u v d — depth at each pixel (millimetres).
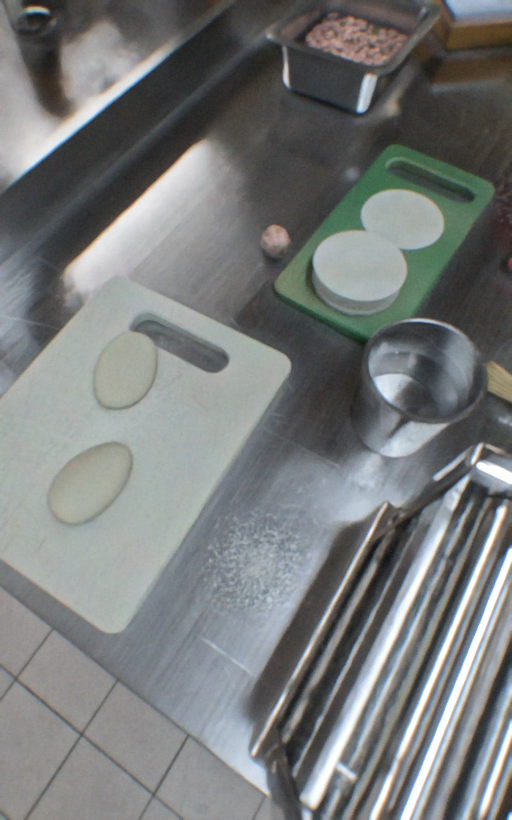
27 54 578
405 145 545
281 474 378
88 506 332
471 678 193
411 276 447
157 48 581
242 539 357
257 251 477
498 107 574
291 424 396
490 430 393
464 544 229
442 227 472
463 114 568
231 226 492
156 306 431
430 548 238
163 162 535
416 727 187
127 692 1053
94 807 965
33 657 1084
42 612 336
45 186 470
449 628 204
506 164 530
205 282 461
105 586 329
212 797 971
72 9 622
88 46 584
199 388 395
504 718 192
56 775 989
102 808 965
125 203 508
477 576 212
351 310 423
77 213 503
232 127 561
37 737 1018
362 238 438
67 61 571
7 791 977
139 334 396
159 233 489
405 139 549
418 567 234
